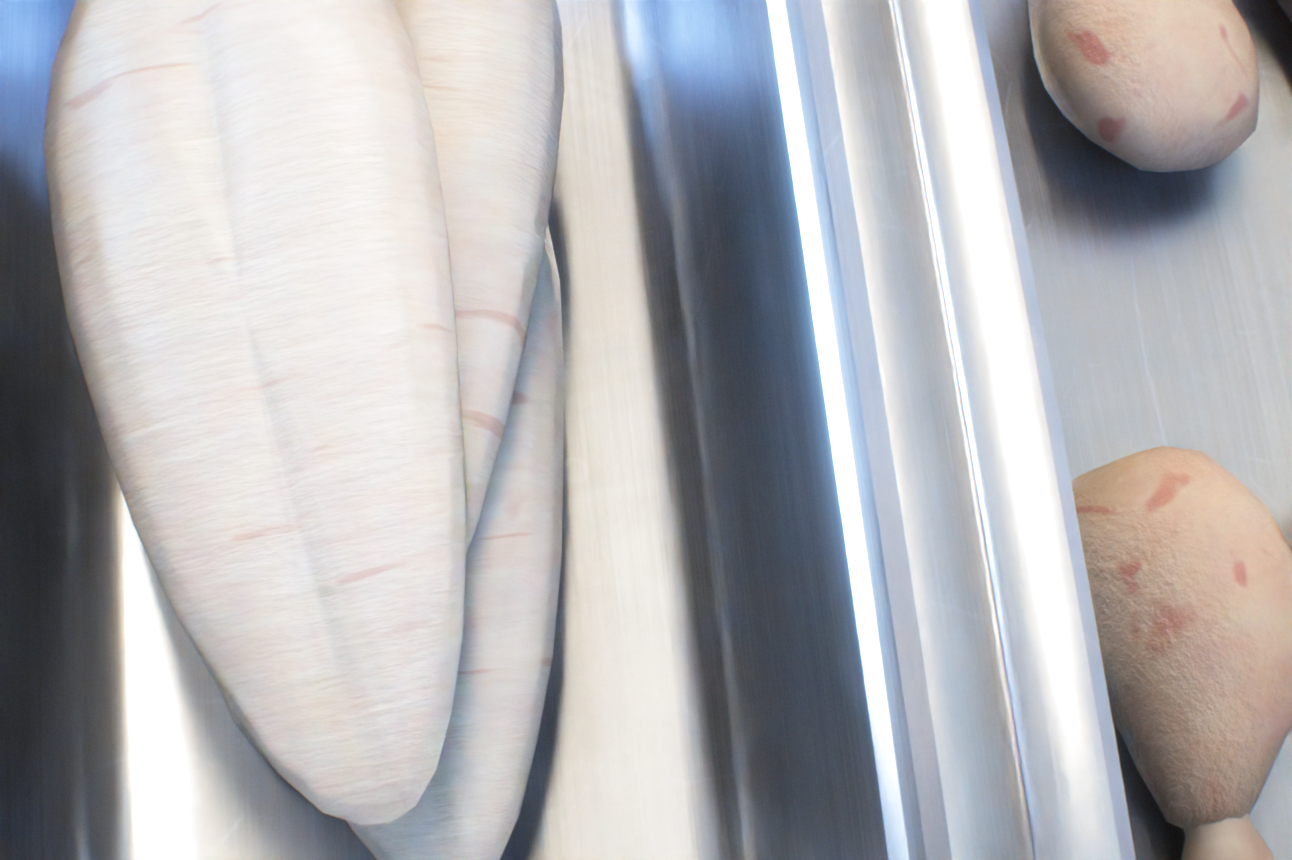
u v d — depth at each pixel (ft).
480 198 1.050
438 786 1.026
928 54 0.940
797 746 1.027
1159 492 1.093
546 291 1.120
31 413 1.140
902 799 0.870
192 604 0.969
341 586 0.955
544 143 1.081
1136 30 1.195
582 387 1.232
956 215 0.911
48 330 1.185
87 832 1.118
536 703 1.051
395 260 0.966
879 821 0.884
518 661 1.045
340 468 0.953
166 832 1.134
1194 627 1.071
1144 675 1.091
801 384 0.987
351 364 0.956
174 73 0.997
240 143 0.981
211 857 1.130
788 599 1.033
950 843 0.815
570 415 1.226
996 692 0.837
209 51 1.000
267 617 0.960
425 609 0.958
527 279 1.056
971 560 0.856
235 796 1.142
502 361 1.036
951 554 0.857
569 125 1.293
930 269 0.902
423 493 0.955
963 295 0.898
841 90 0.932
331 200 0.968
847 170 0.919
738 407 1.128
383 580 0.954
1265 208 1.285
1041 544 0.859
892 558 0.862
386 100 0.986
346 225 0.966
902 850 0.869
